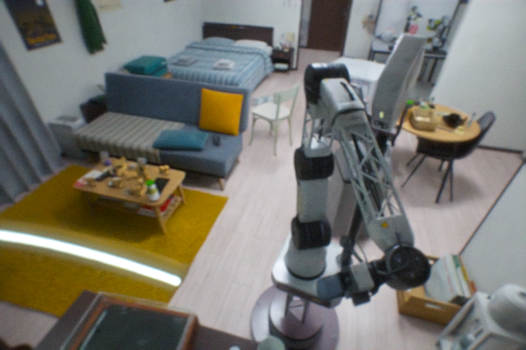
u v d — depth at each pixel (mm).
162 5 4548
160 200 2231
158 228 2486
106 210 2656
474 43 3061
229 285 2097
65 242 411
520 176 1549
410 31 4248
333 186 2402
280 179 3088
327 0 6570
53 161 3082
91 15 3163
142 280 2083
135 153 2866
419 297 1806
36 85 2889
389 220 664
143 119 3255
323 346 1740
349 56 5508
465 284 1791
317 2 6645
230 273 2176
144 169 2416
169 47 4934
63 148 3250
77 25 3201
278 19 5456
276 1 5286
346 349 1773
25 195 2774
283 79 5504
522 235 1458
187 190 2885
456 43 3101
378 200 742
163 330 904
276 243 2411
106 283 2064
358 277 611
